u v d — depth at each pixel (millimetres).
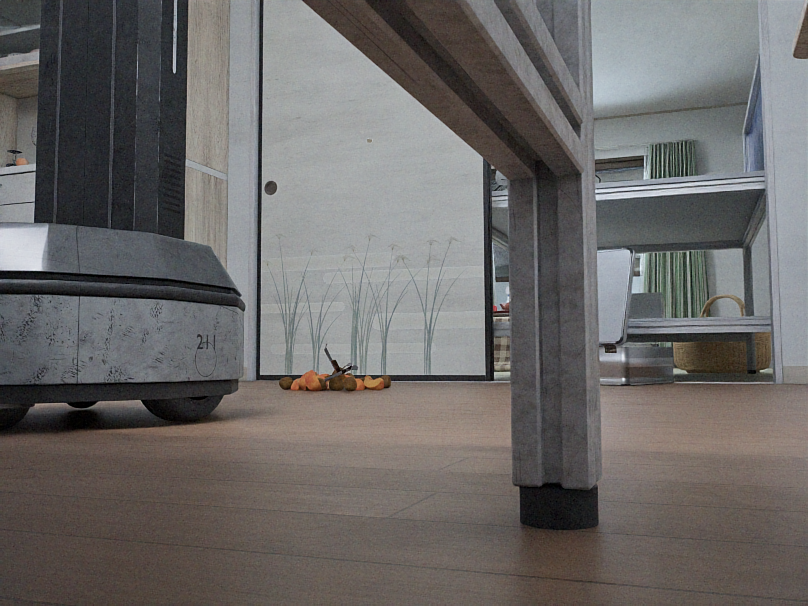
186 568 332
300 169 3386
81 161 1302
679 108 7449
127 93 1277
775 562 337
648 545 369
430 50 265
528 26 292
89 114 1303
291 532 401
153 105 1278
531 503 412
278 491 526
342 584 307
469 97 307
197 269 1128
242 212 3440
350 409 1398
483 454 726
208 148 3342
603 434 912
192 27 3262
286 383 2325
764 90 2743
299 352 3326
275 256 3398
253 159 3430
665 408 1380
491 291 3090
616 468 628
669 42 5892
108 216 1272
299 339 3331
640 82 6742
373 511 455
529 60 290
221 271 1185
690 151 7282
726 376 3772
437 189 3167
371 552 358
